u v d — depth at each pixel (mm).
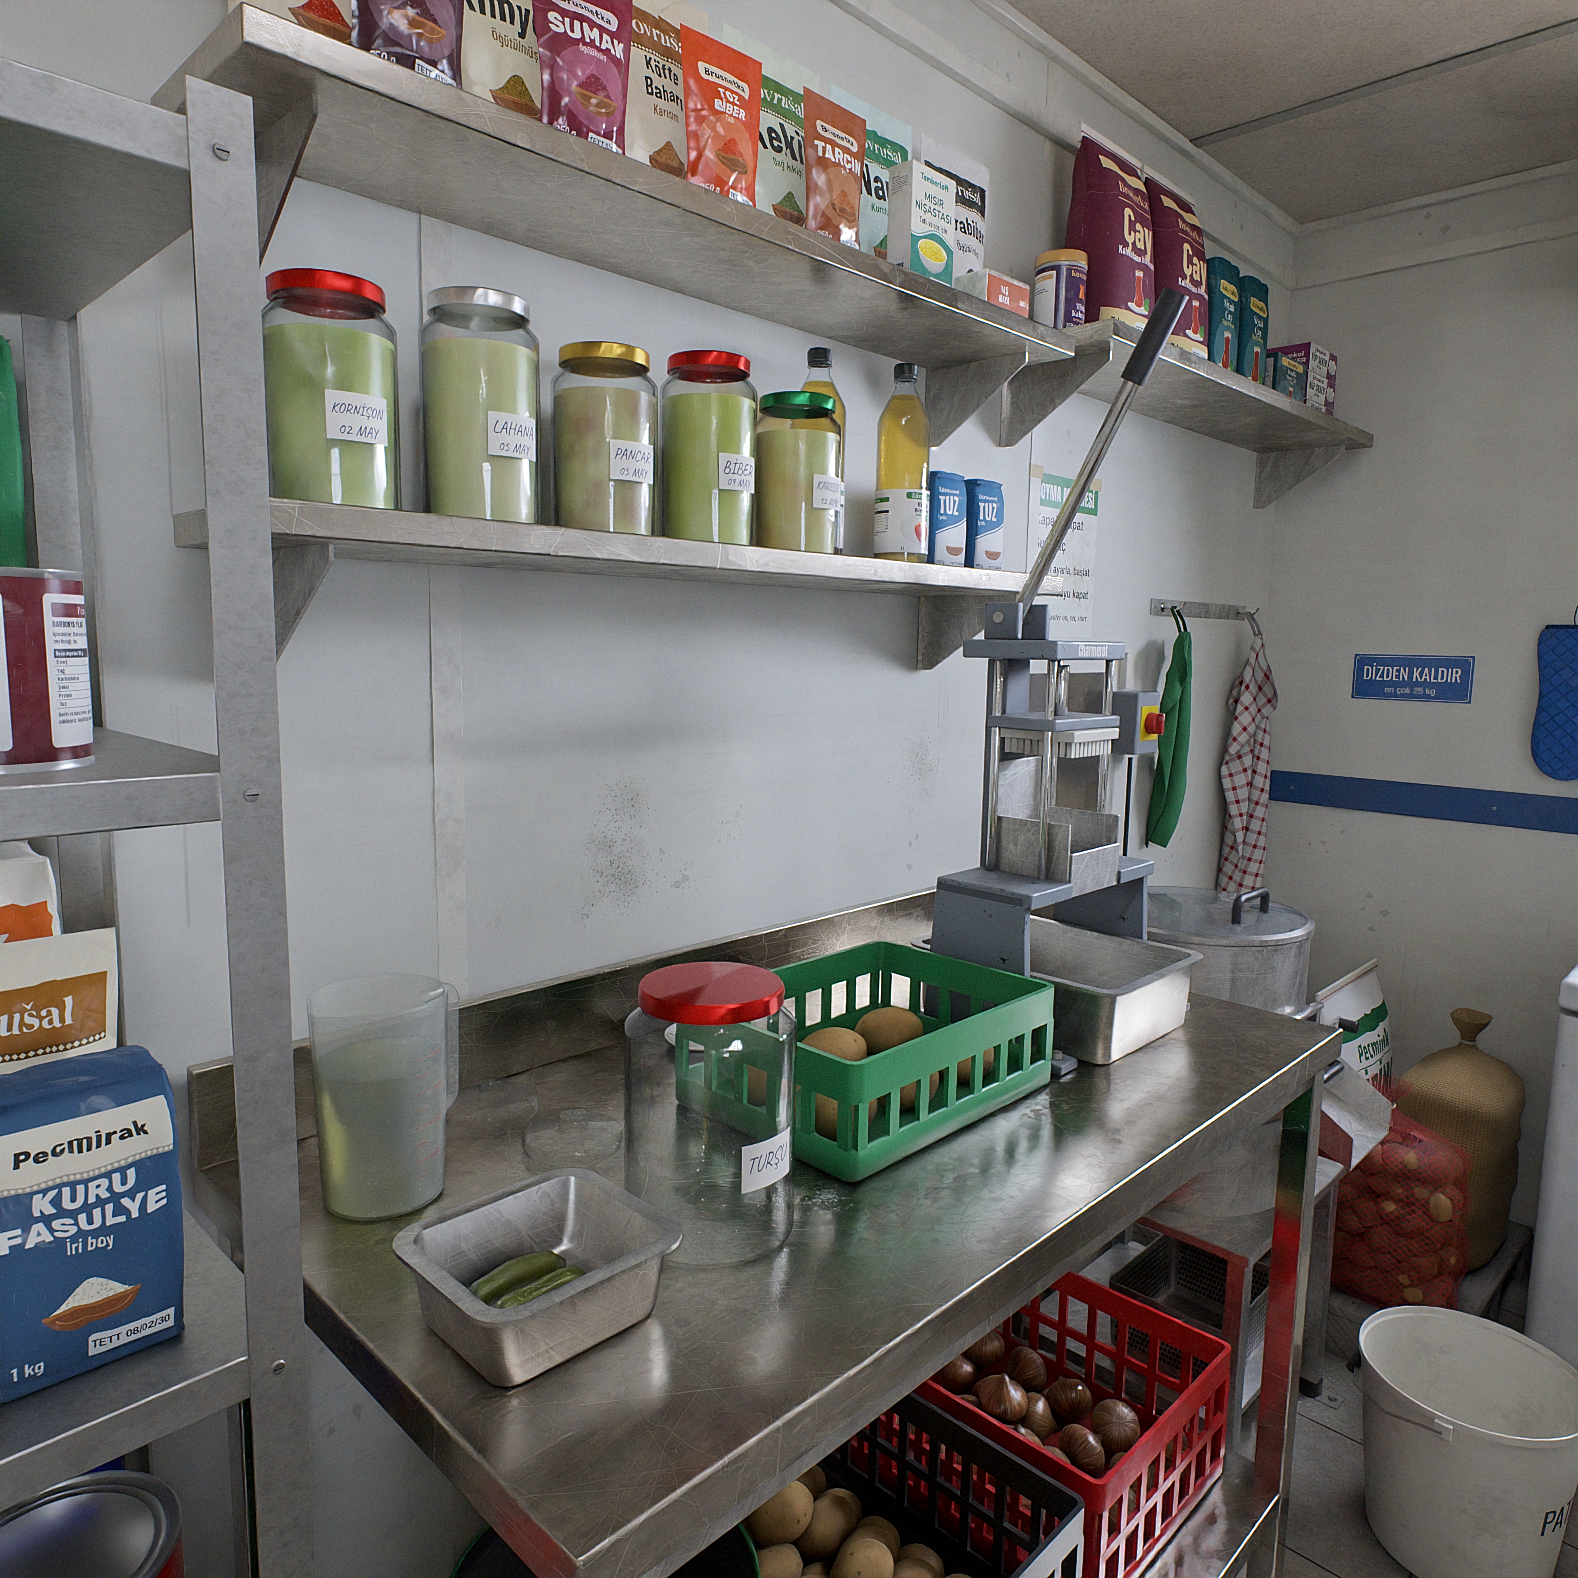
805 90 1290
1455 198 2475
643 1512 651
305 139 914
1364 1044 2481
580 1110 1201
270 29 832
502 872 1301
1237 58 1944
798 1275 896
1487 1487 1600
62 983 775
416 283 1155
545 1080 1280
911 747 1838
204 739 1053
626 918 1442
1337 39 1878
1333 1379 2144
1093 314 1876
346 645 1141
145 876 1028
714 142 1185
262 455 657
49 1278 664
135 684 1006
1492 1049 2569
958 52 1712
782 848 1640
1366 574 2677
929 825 1896
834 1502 1407
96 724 961
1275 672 2847
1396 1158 2155
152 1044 1047
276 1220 710
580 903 1387
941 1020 1400
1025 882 1414
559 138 1014
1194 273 2059
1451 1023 2625
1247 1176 1854
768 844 1618
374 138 975
